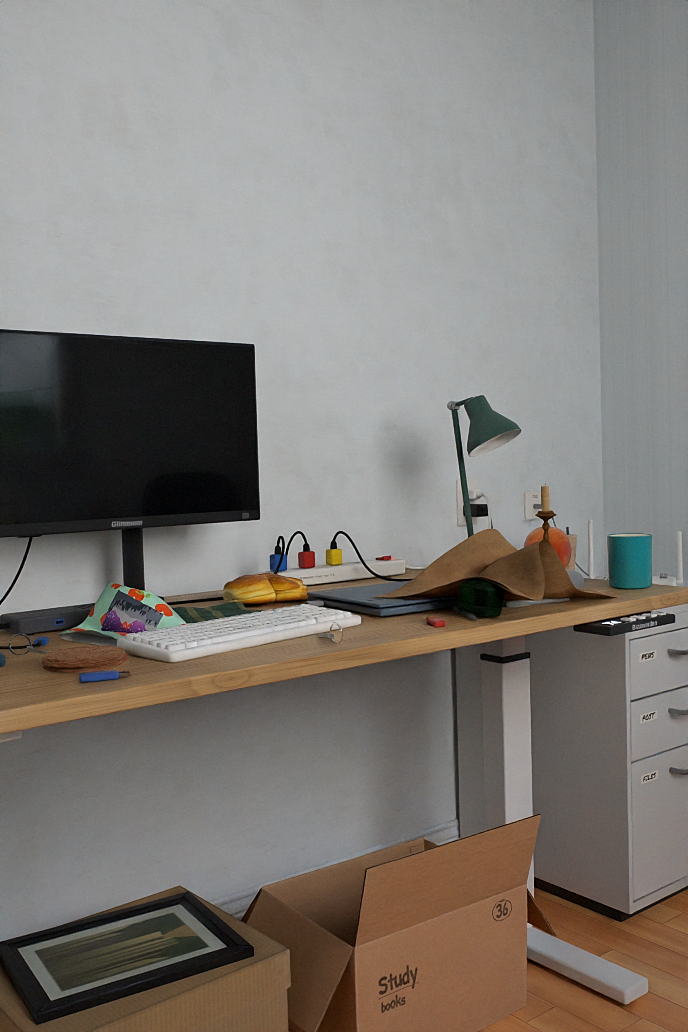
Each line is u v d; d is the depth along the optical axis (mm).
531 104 2620
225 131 2050
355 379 2271
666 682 2149
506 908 1758
